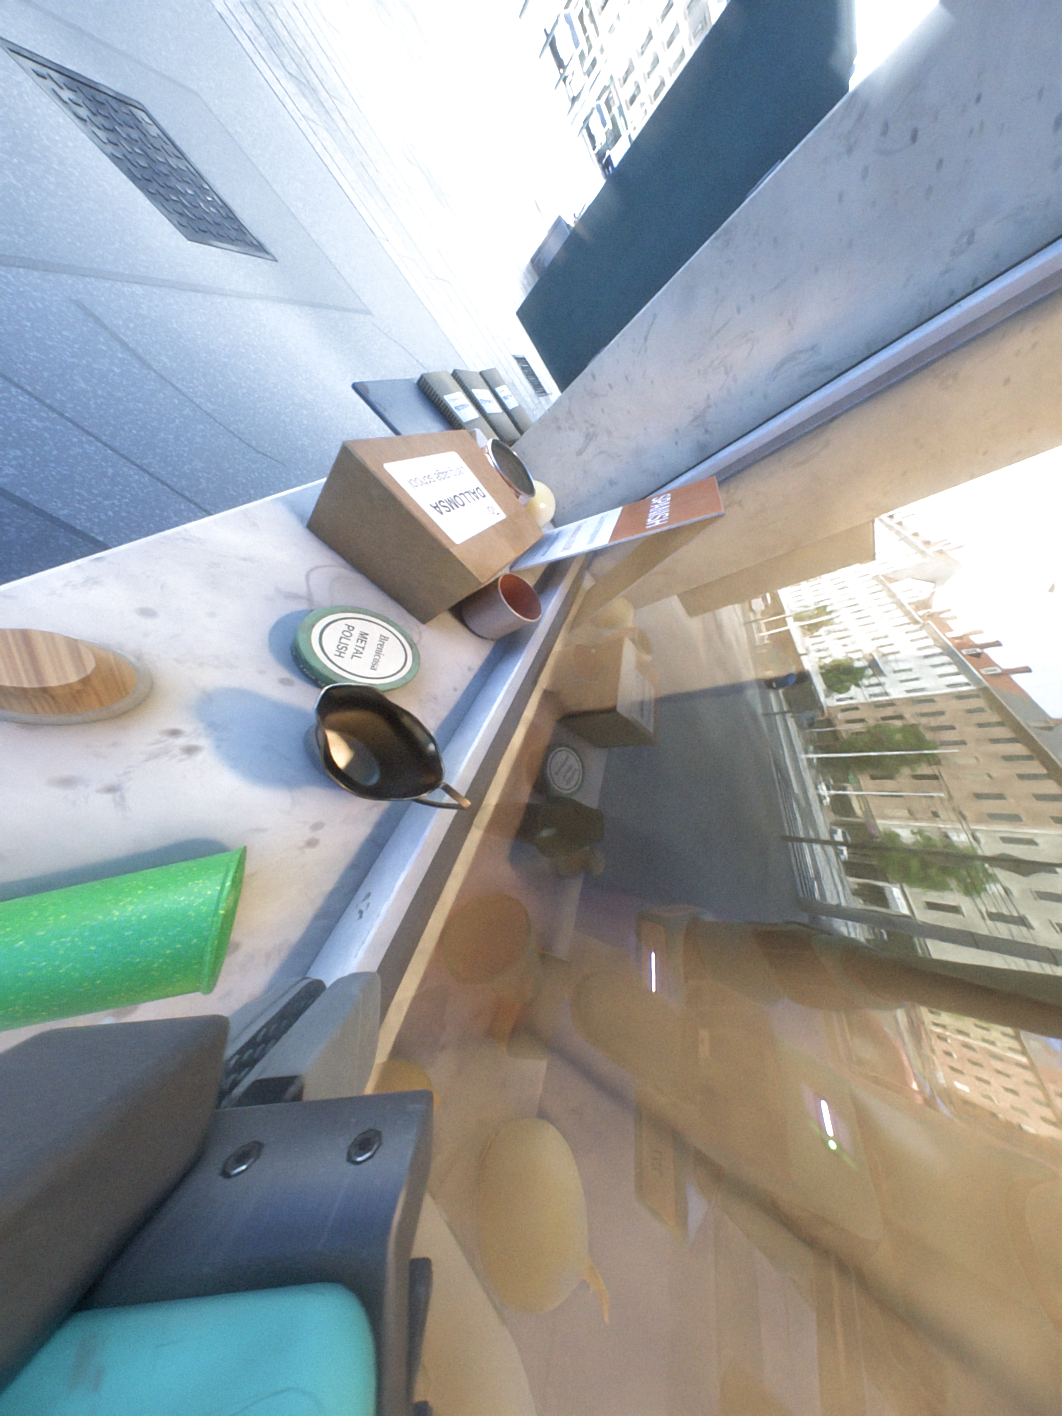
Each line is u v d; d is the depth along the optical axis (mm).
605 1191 661
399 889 221
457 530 277
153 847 181
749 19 277
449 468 290
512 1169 654
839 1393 453
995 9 242
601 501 615
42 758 162
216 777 207
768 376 427
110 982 122
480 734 312
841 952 905
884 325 372
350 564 312
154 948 129
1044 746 681
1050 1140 601
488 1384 379
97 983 120
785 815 874
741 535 825
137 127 1016
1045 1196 574
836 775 868
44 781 161
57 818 161
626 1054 1021
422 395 707
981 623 876
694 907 853
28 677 136
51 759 164
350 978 96
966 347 345
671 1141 854
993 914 578
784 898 759
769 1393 434
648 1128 879
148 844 180
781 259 351
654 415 488
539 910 1427
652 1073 959
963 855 645
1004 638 897
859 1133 712
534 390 2955
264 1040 79
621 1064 1012
